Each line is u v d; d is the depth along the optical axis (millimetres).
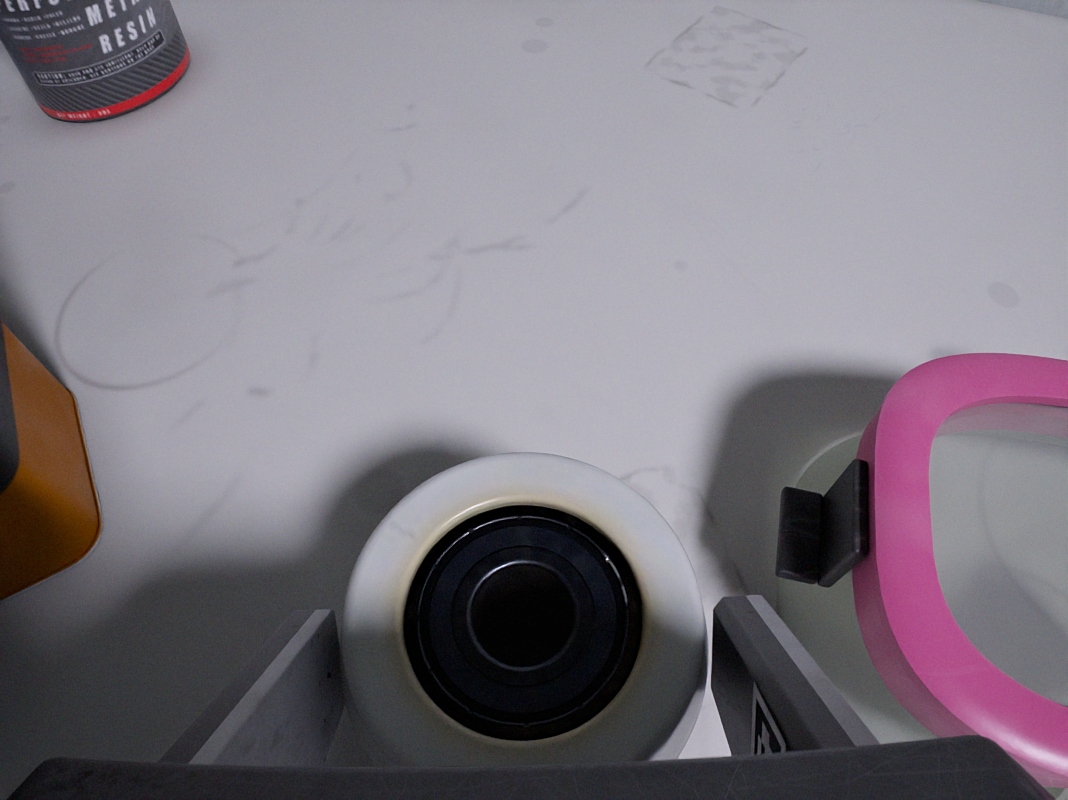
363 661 108
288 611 171
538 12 334
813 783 56
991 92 306
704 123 284
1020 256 246
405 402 207
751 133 281
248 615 171
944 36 333
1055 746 107
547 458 129
